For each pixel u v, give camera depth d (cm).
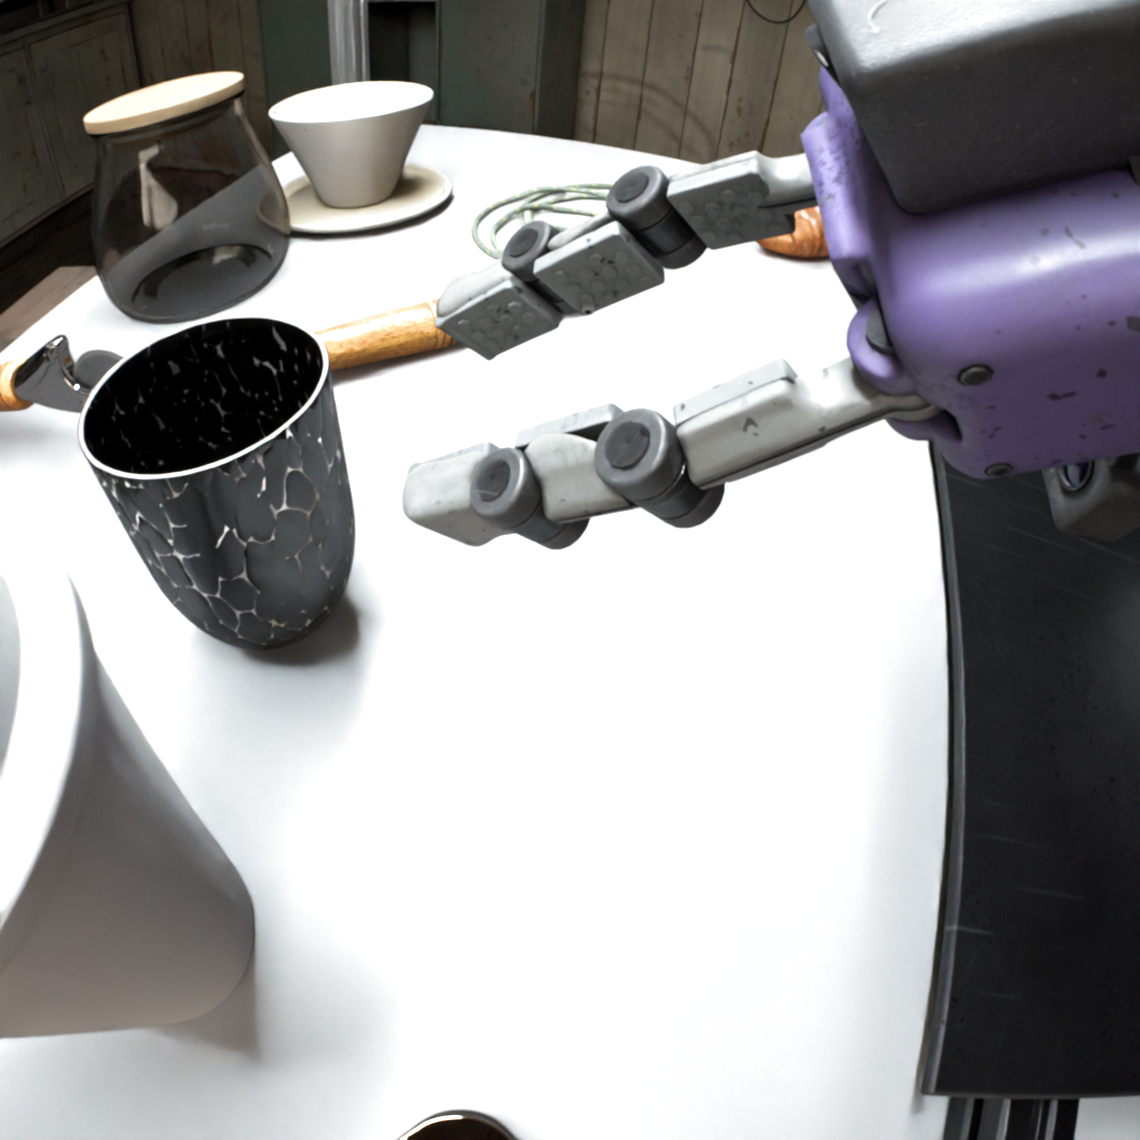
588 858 19.6
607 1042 16.2
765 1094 15.2
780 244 44.2
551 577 26.0
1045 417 7.0
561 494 11.1
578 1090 15.3
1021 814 17.0
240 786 20.0
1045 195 5.5
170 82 30.9
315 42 154.1
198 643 23.0
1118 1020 12.7
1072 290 5.3
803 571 27.1
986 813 17.0
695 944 18.1
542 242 12.7
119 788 9.1
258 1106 14.0
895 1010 16.6
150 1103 13.4
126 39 186.2
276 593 18.8
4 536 9.1
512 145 57.6
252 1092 14.2
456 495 12.1
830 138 7.9
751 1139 14.3
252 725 21.3
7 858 6.1
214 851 14.9
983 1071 12.4
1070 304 5.4
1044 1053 12.4
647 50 172.2
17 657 7.7
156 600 24.0
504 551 26.6
